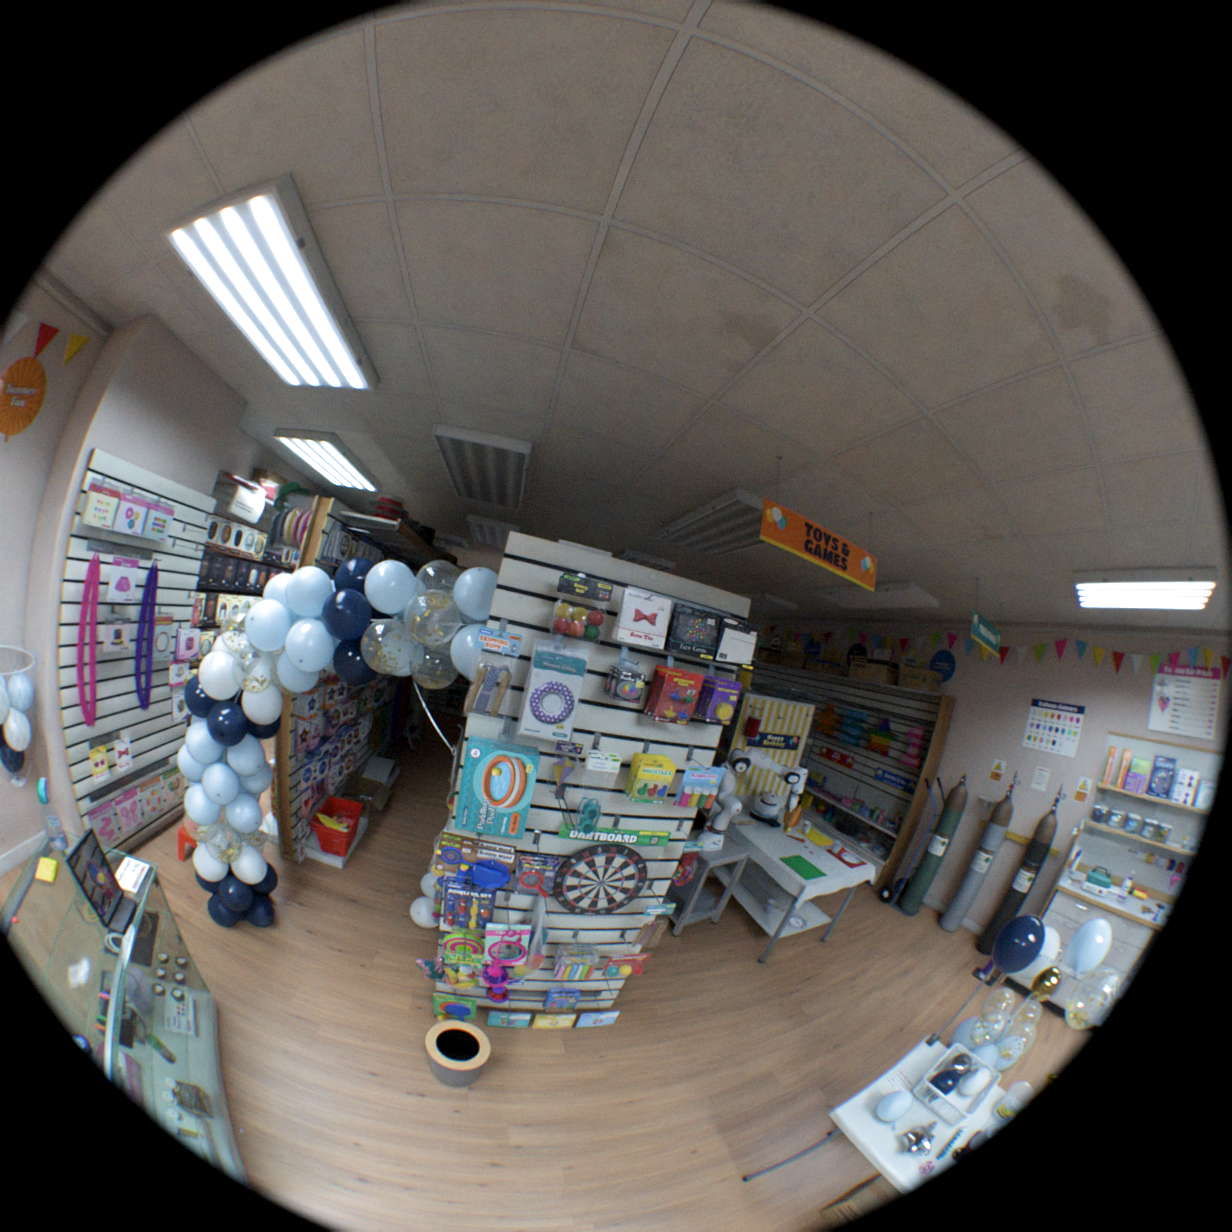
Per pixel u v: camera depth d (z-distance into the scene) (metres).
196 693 1.010
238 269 0.471
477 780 1.047
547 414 1.660
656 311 0.870
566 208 0.528
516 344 1.150
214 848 0.985
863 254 0.398
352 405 1.706
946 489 1.104
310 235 0.484
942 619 2.866
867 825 3.153
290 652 1.083
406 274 0.767
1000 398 0.507
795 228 0.422
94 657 0.693
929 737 2.742
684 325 0.901
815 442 1.278
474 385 1.472
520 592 1.173
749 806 2.870
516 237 0.638
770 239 0.485
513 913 1.181
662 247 0.616
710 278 0.682
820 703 4.542
